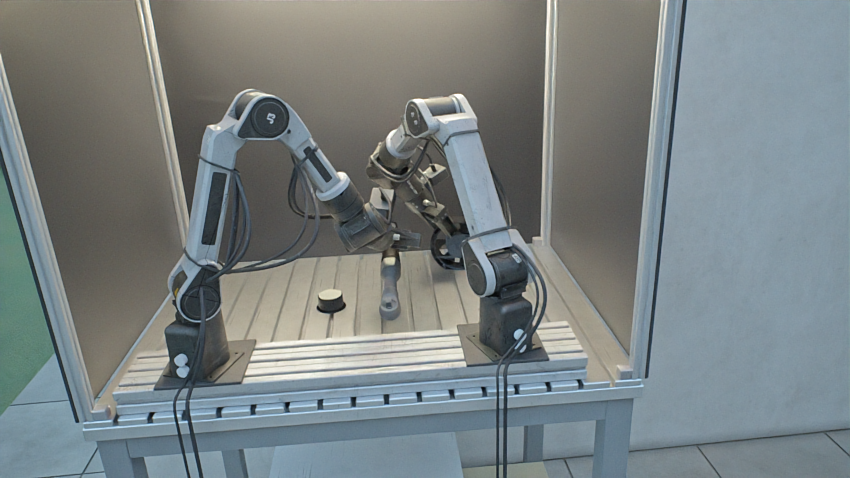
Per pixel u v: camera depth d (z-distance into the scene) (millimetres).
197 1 1299
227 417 963
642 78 935
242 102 920
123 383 969
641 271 934
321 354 1027
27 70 867
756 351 2010
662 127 859
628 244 1032
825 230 1879
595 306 1222
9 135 790
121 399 951
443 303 1270
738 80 1687
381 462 1456
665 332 1949
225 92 1368
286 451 1504
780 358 2030
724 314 1948
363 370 978
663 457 2064
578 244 1307
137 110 1247
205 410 965
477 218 976
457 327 1082
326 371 989
